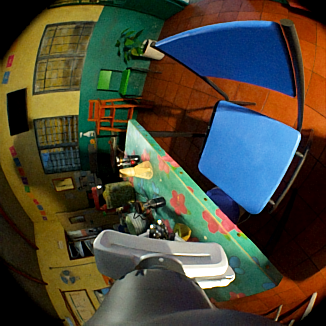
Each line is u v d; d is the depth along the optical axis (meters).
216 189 0.859
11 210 1.145
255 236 0.866
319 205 0.475
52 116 1.513
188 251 0.174
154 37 1.633
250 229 0.908
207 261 0.151
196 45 0.204
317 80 0.384
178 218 0.371
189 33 0.170
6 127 0.897
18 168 1.365
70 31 1.350
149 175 0.490
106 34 1.225
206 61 0.265
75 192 2.598
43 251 1.705
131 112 1.815
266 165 0.410
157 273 0.090
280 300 0.493
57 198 2.347
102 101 1.795
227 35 0.133
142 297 0.058
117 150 2.395
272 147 0.386
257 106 0.792
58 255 1.899
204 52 0.223
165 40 0.227
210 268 0.136
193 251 0.175
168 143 1.708
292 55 0.092
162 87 1.695
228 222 0.264
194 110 1.290
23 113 1.041
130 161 0.520
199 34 0.160
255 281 0.172
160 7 1.055
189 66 0.343
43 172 1.853
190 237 0.335
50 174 1.984
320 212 0.461
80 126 1.943
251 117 0.434
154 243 0.185
